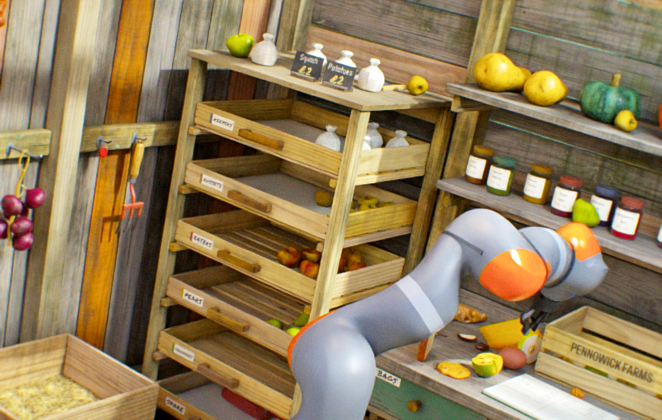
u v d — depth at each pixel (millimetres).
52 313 3190
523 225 3323
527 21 3239
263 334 3243
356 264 3370
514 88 3083
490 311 3424
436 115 3346
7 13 2817
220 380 3323
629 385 2859
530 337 3003
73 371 3191
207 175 3308
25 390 3073
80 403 3069
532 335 3006
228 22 3503
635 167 3089
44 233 3093
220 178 3278
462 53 3383
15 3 2827
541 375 2961
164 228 3421
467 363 2952
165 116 3415
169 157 3489
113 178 3321
